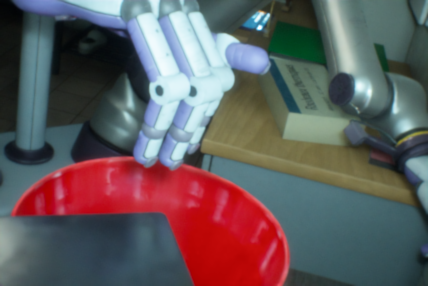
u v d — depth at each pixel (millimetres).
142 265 320
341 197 1227
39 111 1133
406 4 1915
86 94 3355
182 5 401
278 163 1217
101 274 309
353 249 1265
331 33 875
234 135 1266
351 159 1264
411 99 851
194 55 381
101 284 302
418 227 1222
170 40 383
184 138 395
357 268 1280
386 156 1243
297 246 1286
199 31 403
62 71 3565
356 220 1240
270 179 1240
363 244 1257
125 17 373
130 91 1164
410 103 846
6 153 1159
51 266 307
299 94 1362
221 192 770
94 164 756
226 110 1366
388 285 1282
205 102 383
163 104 367
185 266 325
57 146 1227
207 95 378
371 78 828
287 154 1234
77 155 1185
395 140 843
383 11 1935
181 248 791
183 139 395
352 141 812
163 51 368
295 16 2384
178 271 321
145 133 383
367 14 1947
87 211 762
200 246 782
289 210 1258
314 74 1491
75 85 3430
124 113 1153
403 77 873
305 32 1825
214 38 423
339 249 1271
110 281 305
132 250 329
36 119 1137
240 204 755
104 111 1174
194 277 779
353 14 876
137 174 783
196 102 380
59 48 3442
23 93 1115
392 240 1242
